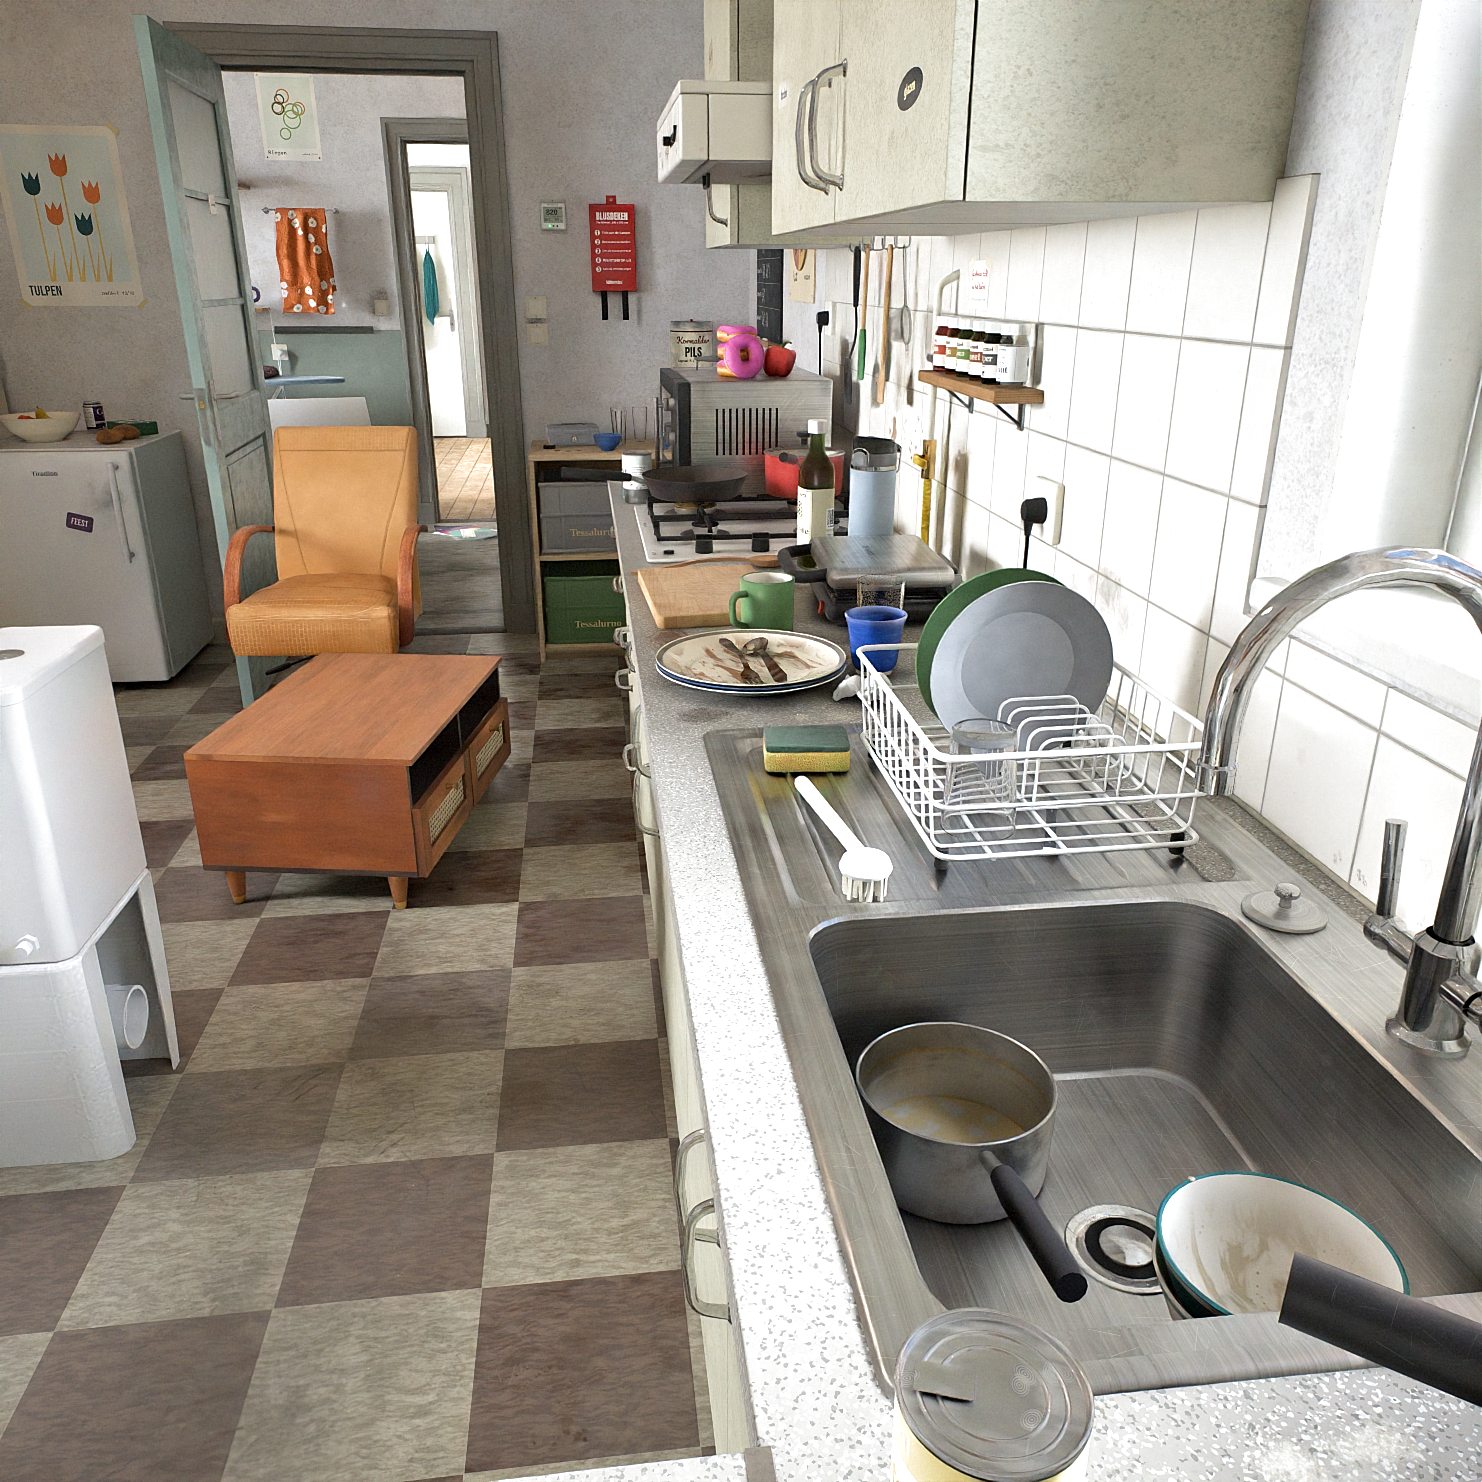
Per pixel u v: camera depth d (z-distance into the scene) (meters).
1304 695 1.147
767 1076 0.837
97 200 4.398
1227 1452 0.572
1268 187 1.162
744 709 1.544
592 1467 1.547
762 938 1.004
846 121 1.516
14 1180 2.040
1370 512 1.115
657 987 2.579
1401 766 1.015
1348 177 1.065
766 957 0.976
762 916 1.037
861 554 1.956
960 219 1.509
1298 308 1.145
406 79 6.569
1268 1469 0.563
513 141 4.490
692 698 1.585
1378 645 1.003
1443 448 1.102
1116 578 1.543
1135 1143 1.027
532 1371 1.681
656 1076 2.293
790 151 1.911
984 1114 1.054
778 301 4.034
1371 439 1.090
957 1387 0.478
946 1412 0.470
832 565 1.888
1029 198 1.139
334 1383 1.665
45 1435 1.596
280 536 3.973
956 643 1.270
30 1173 2.056
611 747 3.891
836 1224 0.706
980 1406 0.473
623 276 4.657
